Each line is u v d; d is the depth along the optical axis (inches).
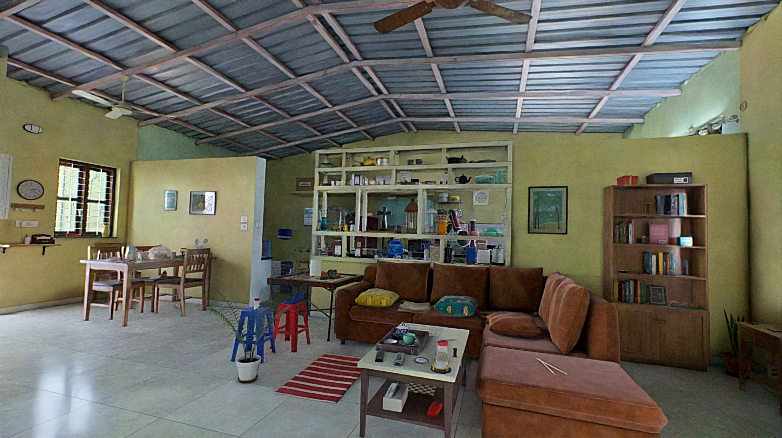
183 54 168.51
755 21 133.39
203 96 221.18
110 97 206.44
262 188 212.80
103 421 84.09
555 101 225.46
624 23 141.61
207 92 215.95
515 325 104.53
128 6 142.93
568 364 84.76
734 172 137.58
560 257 154.61
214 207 214.08
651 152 146.22
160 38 161.27
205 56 180.83
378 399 86.38
